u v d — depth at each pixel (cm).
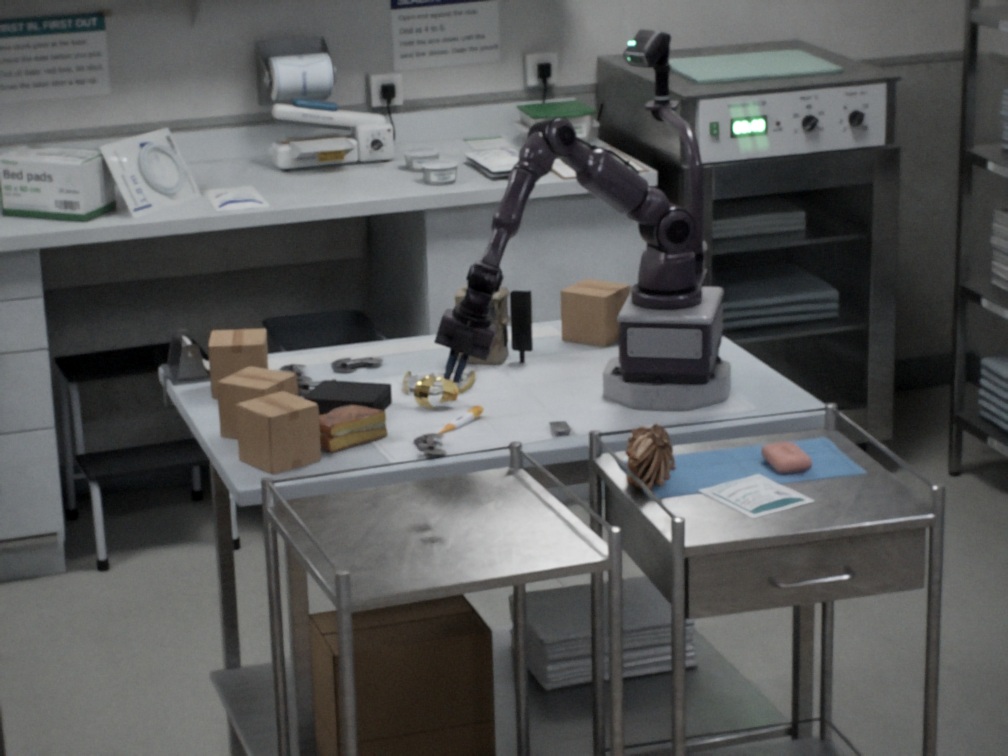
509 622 553.4
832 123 603.9
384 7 627.7
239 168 612.9
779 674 522.3
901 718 499.9
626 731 448.4
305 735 414.7
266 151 626.0
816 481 391.6
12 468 572.4
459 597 443.5
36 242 553.3
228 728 486.2
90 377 595.2
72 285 619.4
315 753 416.3
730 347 464.7
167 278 630.9
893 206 615.6
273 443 400.3
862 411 630.6
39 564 587.8
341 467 404.6
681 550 365.7
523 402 435.3
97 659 539.9
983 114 689.6
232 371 440.7
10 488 573.7
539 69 639.2
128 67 611.5
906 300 702.0
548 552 365.0
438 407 433.9
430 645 425.1
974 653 530.0
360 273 647.1
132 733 503.1
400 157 620.3
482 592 571.0
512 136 641.6
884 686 515.0
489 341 401.3
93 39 606.3
